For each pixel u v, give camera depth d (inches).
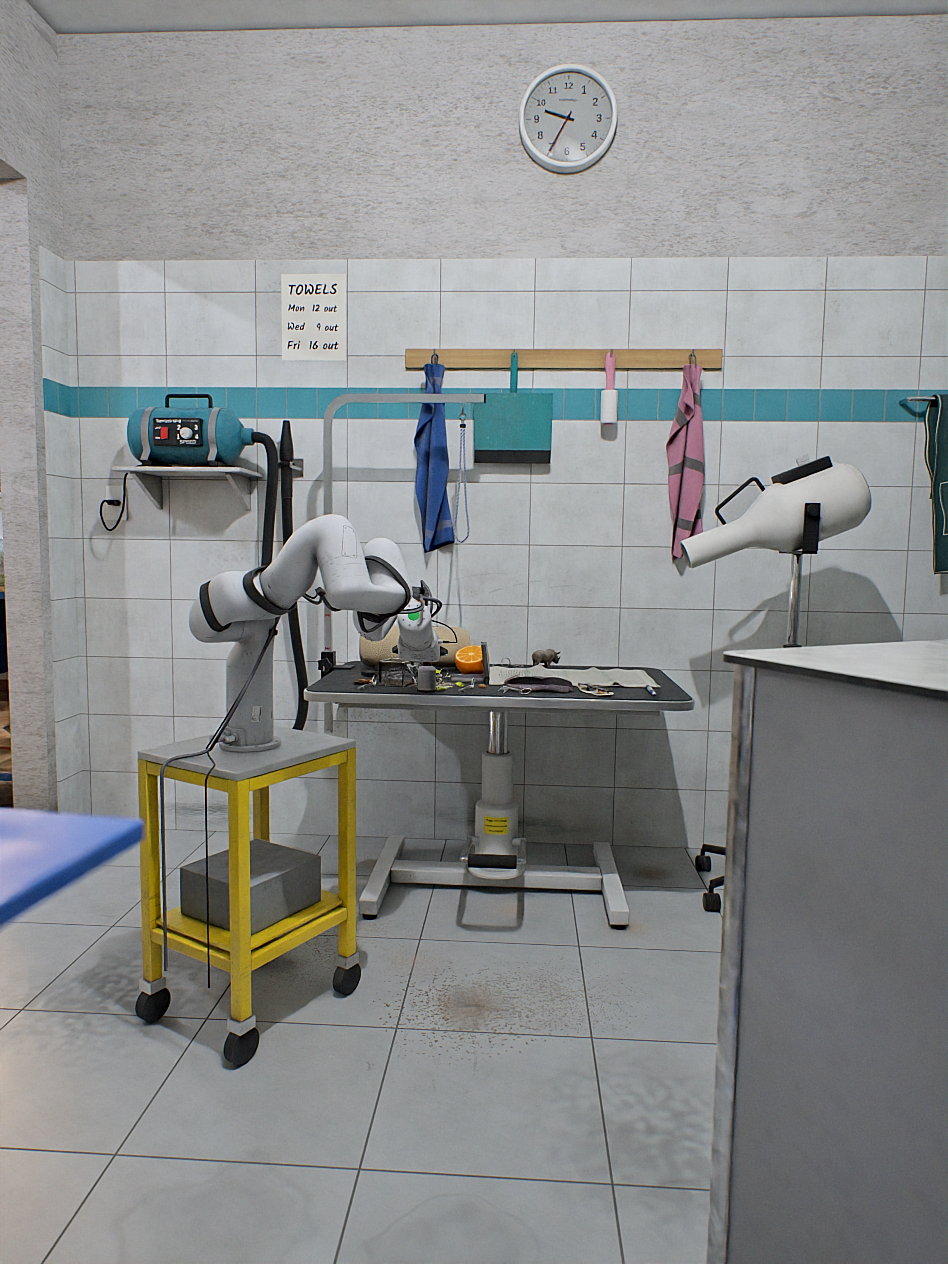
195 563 111.82
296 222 107.08
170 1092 60.37
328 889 96.42
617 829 111.83
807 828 33.90
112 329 109.45
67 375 109.96
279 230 107.30
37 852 15.72
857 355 104.11
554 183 104.69
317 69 105.10
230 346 108.73
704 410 105.87
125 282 108.76
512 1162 53.98
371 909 88.20
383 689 86.38
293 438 109.39
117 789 115.59
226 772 61.67
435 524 106.15
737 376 105.23
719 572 107.72
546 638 109.92
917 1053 29.86
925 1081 29.62
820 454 105.53
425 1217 49.45
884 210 102.64
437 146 105.12
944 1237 29.17
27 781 108.35
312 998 73.17
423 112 104.82
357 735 112.76
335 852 108.08
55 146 106.78
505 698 83.54
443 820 113.17
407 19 102.52
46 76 104.49
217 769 62.17
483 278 105.96
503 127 104.42
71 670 112.44
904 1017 30.28
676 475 104.24
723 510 106.93
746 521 91.38
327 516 60.92
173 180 107.51
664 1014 71.47
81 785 115.64
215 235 107.86
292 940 67.12
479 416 105.11
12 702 107.43
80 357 110.07
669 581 108.22
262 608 63.19
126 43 106.21
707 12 100.34
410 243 106.47
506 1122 57.73
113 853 16.61
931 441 102.94
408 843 111.76
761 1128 36.65
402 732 112.33
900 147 101.83
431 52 104.07
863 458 105.26
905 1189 30.46
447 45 103.88
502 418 105.00
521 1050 66.04
